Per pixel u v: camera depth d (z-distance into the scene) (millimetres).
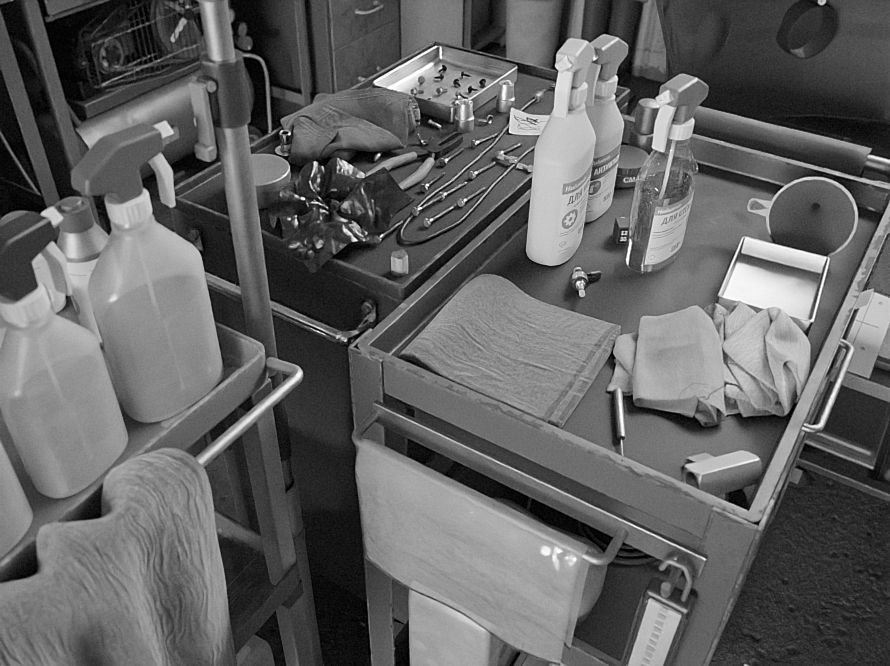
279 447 1033
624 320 1024
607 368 956
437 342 947
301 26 2741
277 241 1088
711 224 1193
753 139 1352
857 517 1837
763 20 1624
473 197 1189
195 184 1209
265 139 1302
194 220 1168
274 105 3097
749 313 976
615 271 1102
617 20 3415
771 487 777
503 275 1092
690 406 892
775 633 1621
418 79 1479
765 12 1619
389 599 1185
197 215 1153
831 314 1037
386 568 1142
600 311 1037
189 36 2600
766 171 1284
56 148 2385
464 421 888
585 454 815
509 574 1060
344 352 1143
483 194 1190
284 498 1005
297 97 2923
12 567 671
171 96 2606
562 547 814
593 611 1082
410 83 1484
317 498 1402
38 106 2447
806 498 1875
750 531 747
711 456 823
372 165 1263
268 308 914
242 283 887
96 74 2380
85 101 2395
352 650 1584
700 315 930
